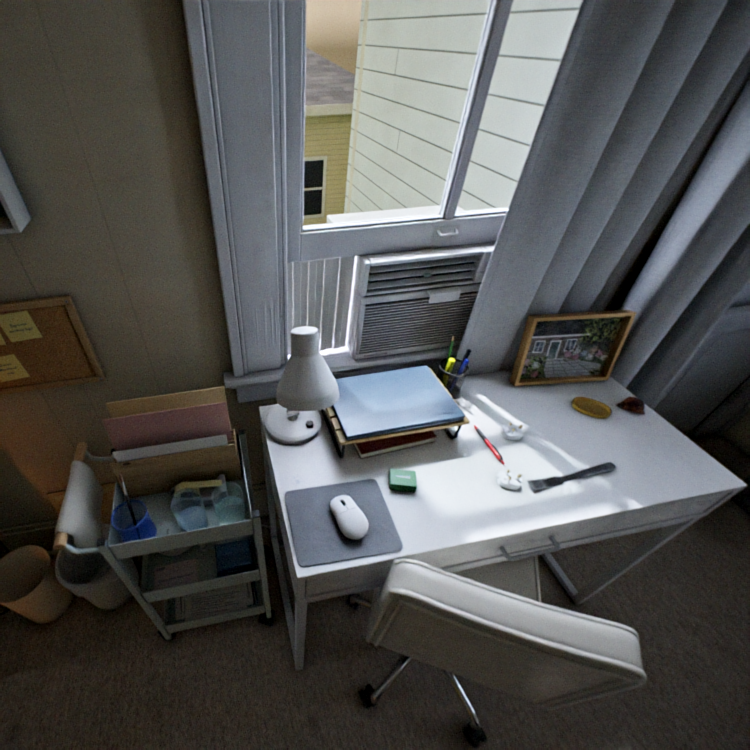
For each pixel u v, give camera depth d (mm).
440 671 1342
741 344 1613
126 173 803
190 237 913
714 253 977
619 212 969
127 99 725
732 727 1222
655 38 717
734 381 1797
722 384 1795
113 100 723
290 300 1124
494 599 686
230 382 1172
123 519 971
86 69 688
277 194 886
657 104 797
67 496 925
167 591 1114
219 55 694
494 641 693
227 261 934
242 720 1258
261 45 696
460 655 815
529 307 1131
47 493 1420
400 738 1218
